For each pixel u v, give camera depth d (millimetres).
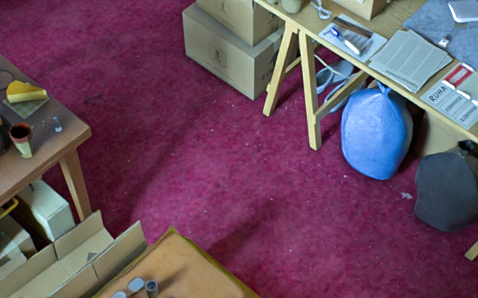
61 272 3159
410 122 3295
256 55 3564
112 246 2840
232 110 3756
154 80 3868
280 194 3484
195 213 3432
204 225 3398
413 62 2886
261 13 3464
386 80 2855
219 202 3463
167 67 3915
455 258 3296
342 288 3222
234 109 3760
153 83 3857
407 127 3274
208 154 3611
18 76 2879
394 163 3383
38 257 3071
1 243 3080
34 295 3097
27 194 3149
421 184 3254
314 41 3944
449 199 3157
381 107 3236
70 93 3825
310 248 3329
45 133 2729
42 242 3357
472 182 3107
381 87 3203
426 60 2891
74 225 3247
